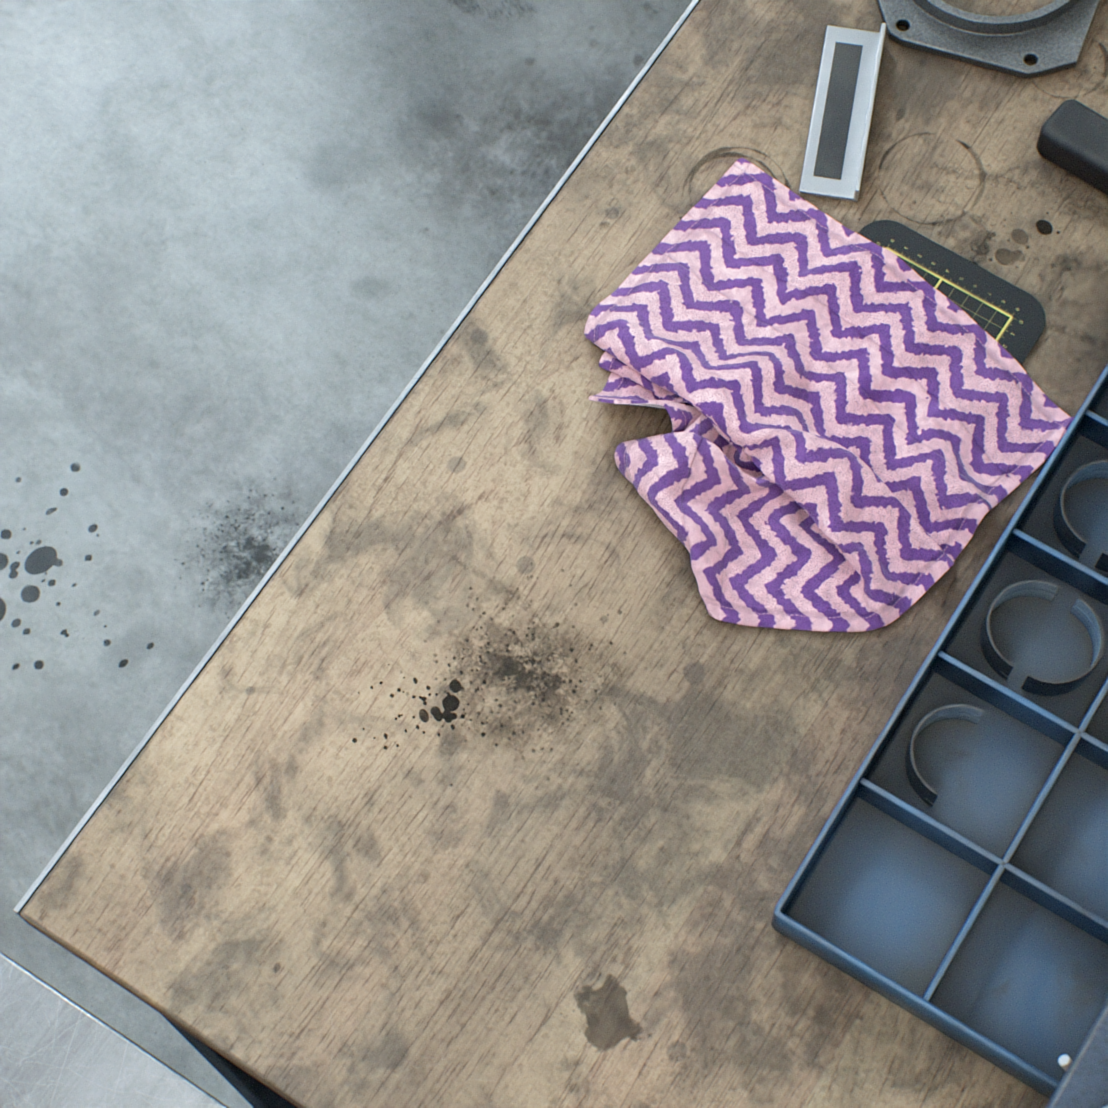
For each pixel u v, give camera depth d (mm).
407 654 1420
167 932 1363
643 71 1564
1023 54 1551
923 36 1558
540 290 1506
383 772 1394
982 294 1496
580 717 1404
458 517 1452
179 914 1366
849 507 1424
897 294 1494
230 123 2589
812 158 1532
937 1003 1337
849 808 1377
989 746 1390
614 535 1446
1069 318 1493
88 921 1366
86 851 1381
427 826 1382
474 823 1382
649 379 1466
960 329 1484
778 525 1434
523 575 1437
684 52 1567
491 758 1396
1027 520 1440
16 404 2473
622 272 1510
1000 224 1518
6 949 2269
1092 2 1564
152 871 1376
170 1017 1353
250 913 1366
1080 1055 1021
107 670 2367
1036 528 1439
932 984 1313
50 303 2514
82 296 2517
